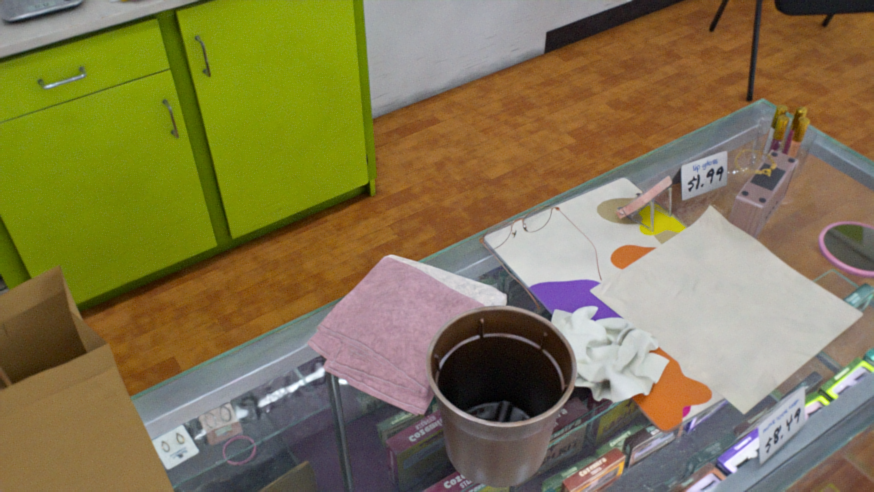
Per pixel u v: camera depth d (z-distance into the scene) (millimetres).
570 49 3496
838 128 3056
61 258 2219
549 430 900
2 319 750
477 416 1021
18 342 774
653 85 3285
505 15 3224
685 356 1083
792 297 1158
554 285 1182
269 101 2305
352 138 2558
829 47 3477
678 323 1125
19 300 752
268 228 2673
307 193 2585
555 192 2812
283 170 2477
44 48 1887
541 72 3367
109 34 1941
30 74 1891
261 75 2241
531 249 1237
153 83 2076
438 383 923
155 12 1952
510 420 1015
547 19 3368
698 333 1111
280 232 2685
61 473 743
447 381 961
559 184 2843
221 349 2331
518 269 1206
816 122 3086
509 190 2823
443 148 3002
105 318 2423
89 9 1919
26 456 709
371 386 1049
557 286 1180
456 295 1095
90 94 2002
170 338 2364
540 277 1194
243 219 2499
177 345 2344
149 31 1992
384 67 3032
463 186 2842
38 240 2149
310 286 2506
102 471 774
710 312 1138
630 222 1277
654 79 3316
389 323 1070
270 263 2581
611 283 1181
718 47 3490
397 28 2962
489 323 953
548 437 918
